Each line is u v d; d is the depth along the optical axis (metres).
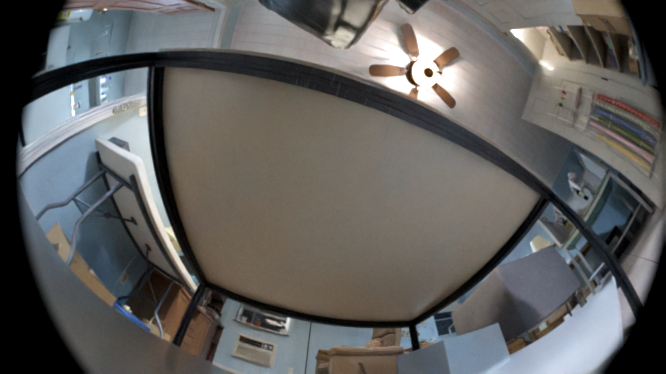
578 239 1.057
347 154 0.408
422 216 0.491
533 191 0.451
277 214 0.497
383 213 0.486
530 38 1.166
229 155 0.412
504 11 0.785
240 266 0.654
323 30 0.443
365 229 0.515
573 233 0.938
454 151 0.396
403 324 0.948
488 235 0.546
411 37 1.394
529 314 0.395
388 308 0.819
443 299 0.807
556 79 0.913
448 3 1.180
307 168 0.426
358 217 0.494
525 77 1.466
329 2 0.311
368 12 0.303
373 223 0.504
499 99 1.679
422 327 2.844
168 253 0.700
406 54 1.564
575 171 1.663
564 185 1.915
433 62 1.501
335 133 0.386
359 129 0.380
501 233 0.547
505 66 1.461
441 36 1.425
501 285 0.619
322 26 0.424
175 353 0.223
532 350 0.152
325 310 0.834
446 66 1.583
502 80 1.557
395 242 0.543
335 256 0.579
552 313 0.334
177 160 0.420
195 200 0.490
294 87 0.340
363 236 0.529
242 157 0.415
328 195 0.461
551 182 2.232
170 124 0.365
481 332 0.320
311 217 0.497
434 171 0.423
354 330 2.631
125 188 0.488
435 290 0.733
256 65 0.289
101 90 0.898
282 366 1.720
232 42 1.464
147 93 0.279
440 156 0.404
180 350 0.323
